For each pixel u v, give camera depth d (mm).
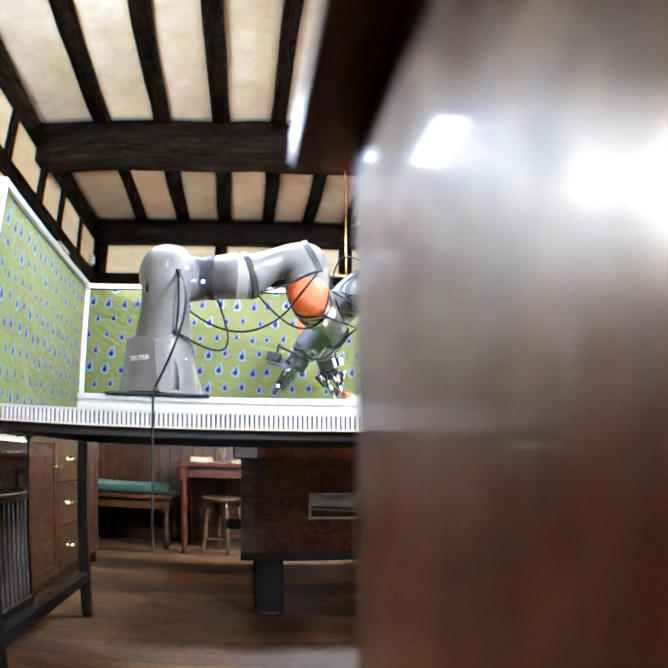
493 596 185
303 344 2276
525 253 174
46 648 2057
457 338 234
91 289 2952
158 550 4893
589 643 125
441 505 245
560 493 148
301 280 1901
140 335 1771
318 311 1939
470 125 219
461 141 229
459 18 226
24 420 1579
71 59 3284
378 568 359
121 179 5101
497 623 179
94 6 2883
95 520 4108
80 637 2274
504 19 182
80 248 5367
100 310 2941
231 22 3146
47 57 3282
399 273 329
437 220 262
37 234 2131
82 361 2870
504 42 183
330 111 416
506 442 184
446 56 245
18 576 2378
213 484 5763
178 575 3870
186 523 4863
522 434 173
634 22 111
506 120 185
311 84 382
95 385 2874
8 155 3430
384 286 366
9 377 1888
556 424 153
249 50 3421
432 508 257
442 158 254
